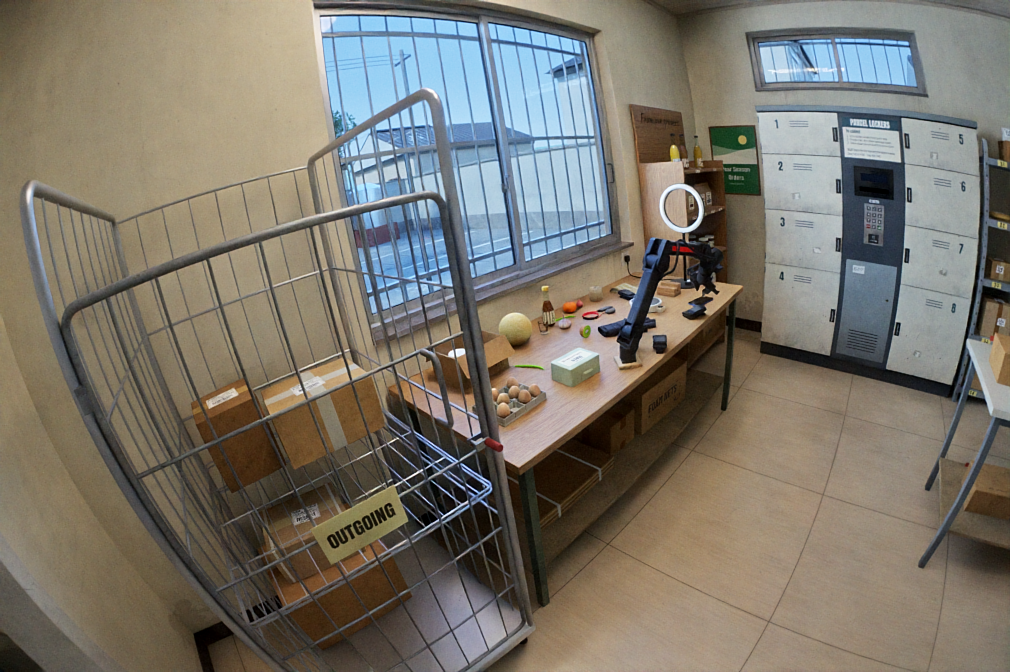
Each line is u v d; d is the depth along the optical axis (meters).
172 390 1.088
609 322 1.897
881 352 2.050
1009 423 0.553
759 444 1.983
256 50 1.033
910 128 1.409
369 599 1.211
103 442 0.389
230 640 1.228
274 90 1.119
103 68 0.696
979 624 0.422
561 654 1.176
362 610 1.197
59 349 0.334
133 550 0.989
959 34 0.880
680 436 2.231
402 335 1.621
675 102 2.764
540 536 1.252
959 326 1.488
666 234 2.509
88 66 0.654
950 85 1.173
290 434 1.054
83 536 0.740
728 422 2.238
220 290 1.158
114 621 0.640
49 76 0.558
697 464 1.980
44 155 0.640
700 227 3.031
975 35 0.753
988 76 0.833
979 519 0.703
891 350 1.980
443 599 1.324
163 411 1.072
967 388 0.967
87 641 0.448
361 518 0.695
